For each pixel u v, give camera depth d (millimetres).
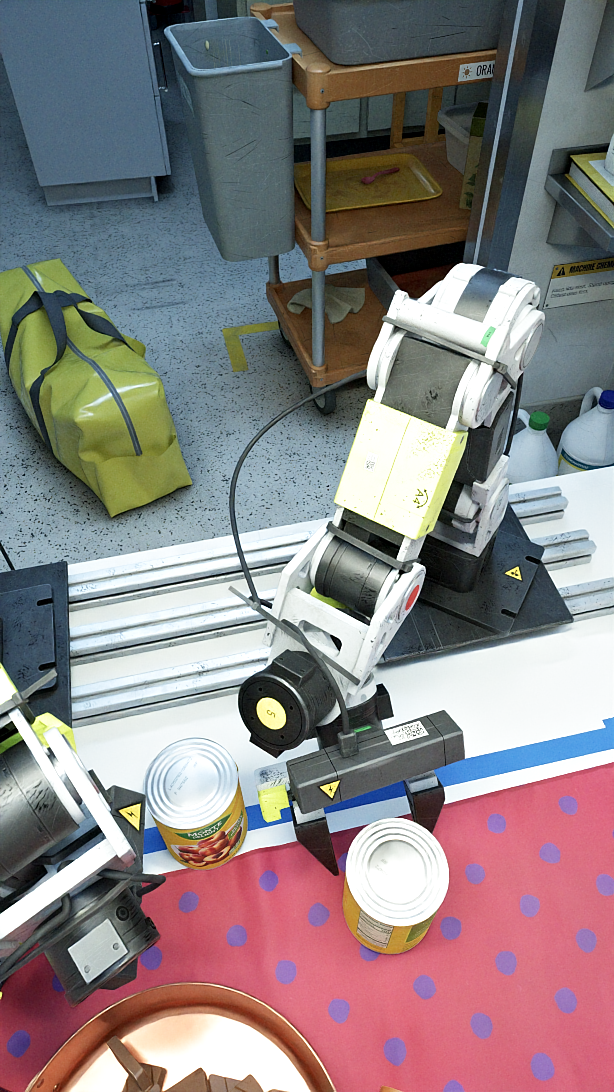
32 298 1915
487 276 497
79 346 1904
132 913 408
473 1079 537
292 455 2024
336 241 1695
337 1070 541
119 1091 532
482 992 572
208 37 1606
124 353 1831
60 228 2858
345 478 506
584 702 732
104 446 1757
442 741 506
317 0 1421
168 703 723
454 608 751
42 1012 566
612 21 1219
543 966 583
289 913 610
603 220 1309
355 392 2196
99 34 2525
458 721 720
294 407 617
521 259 1573
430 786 572
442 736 506
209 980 579
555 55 1271
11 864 344
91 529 1857
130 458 1794
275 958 586
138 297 2539
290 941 596
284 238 1720
